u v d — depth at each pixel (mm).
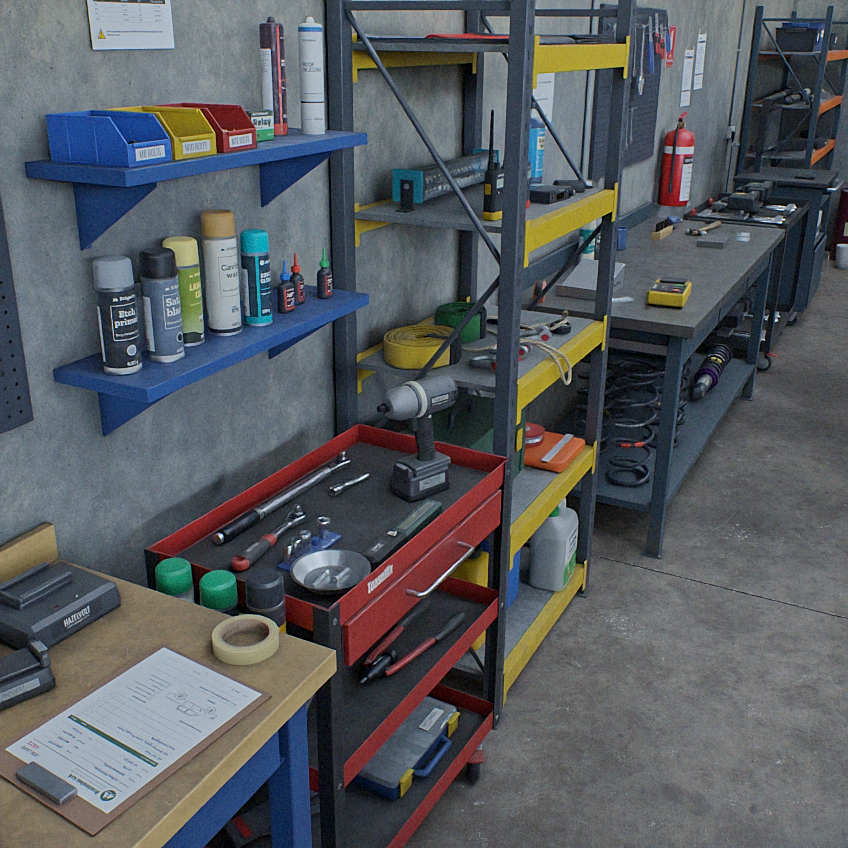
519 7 2043
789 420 4890
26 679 1393
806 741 2665
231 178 2074
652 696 2840
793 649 3064
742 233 4752
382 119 2585
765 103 6120
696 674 2940
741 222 5261
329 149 1991
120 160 1537
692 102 5655
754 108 7225
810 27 7208
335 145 2008
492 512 2207
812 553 3634
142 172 1534
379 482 2232
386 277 2758
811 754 2617
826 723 2735
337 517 2069
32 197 1624
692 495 4083
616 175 2832
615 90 2756
